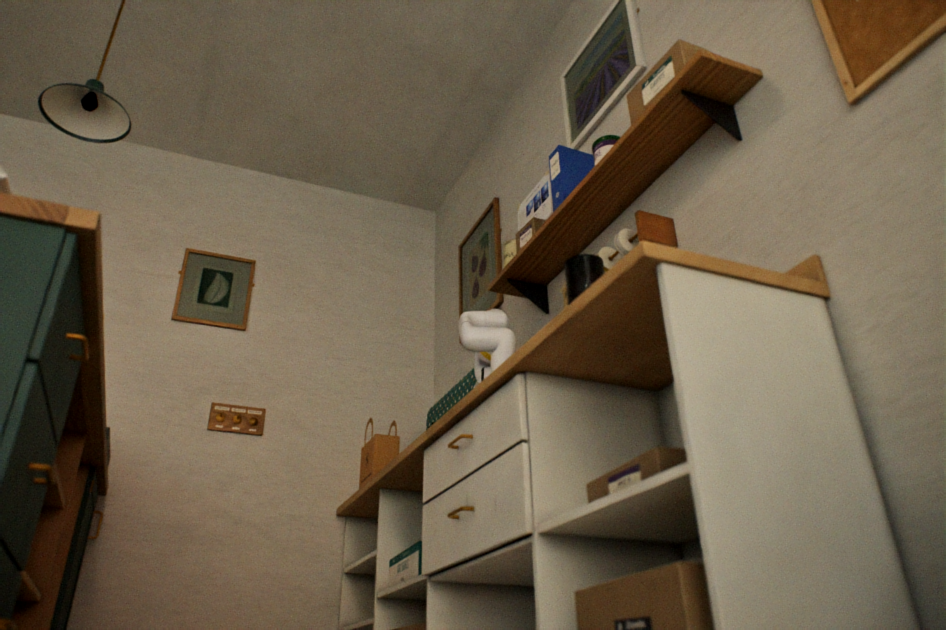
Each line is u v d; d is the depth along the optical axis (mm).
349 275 4038
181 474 3235
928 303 1366
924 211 1409
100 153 3817
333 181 4213
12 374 1198
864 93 1581
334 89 3581
